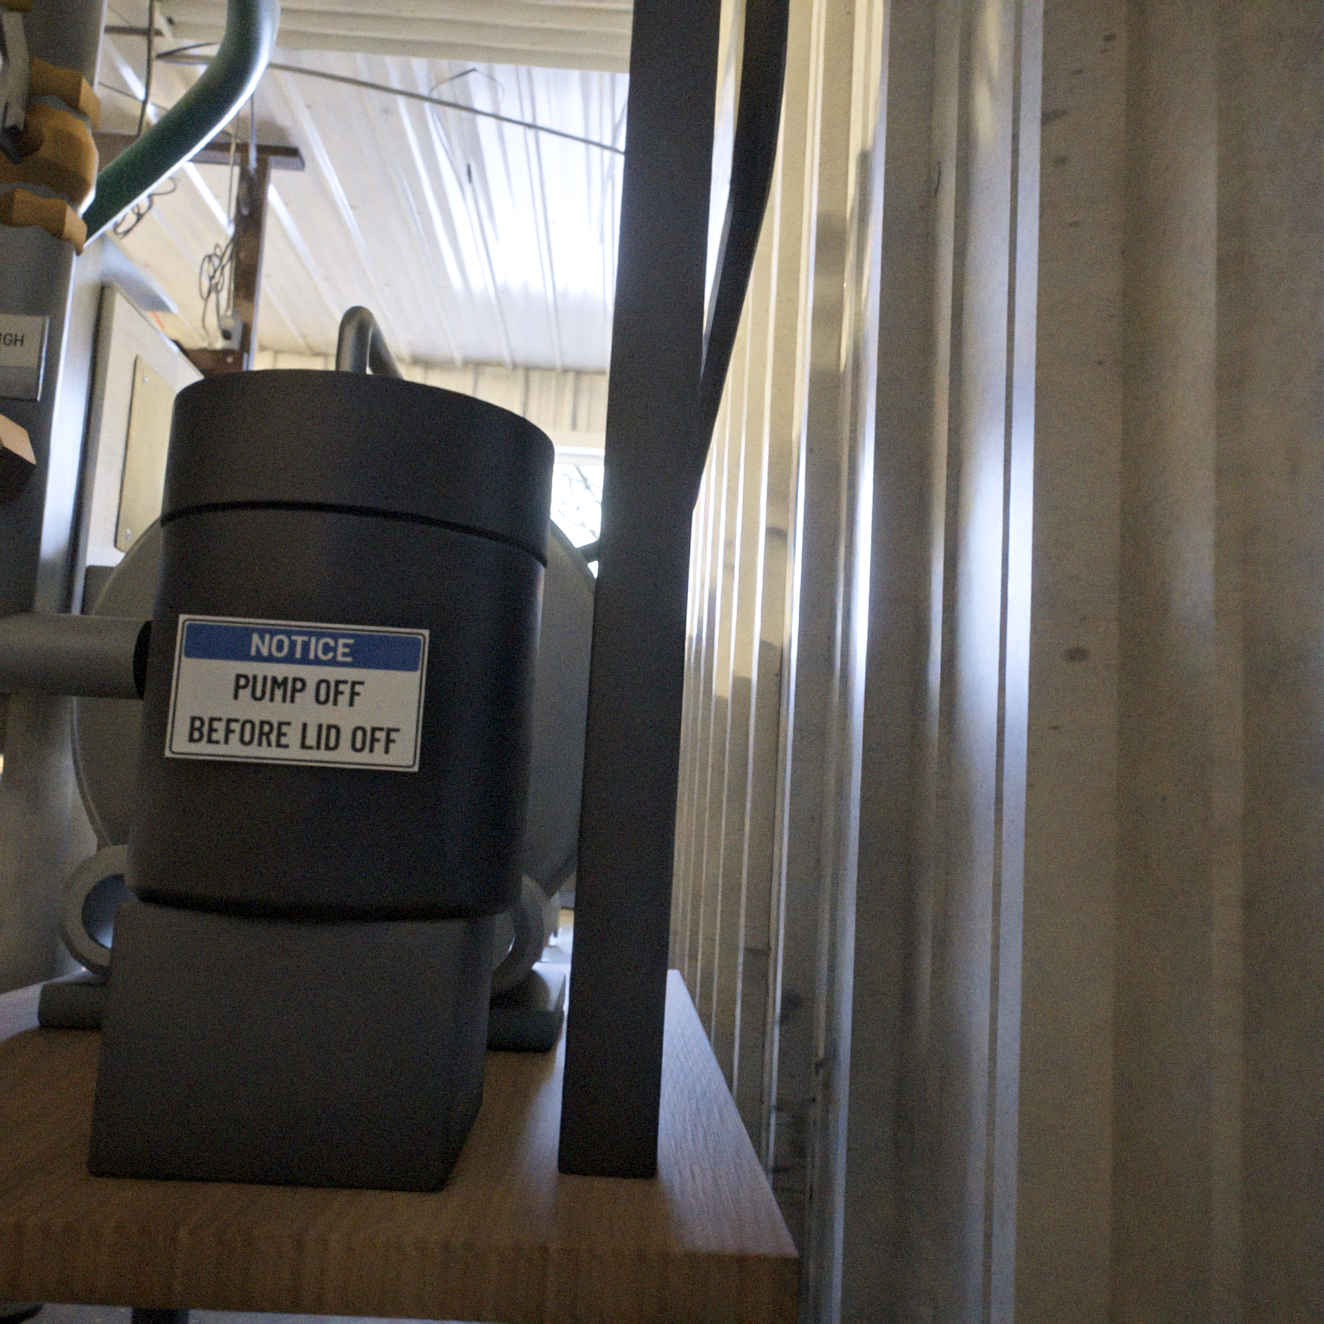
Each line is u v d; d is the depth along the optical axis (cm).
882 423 58.2
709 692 171.0
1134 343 32.9
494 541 38.0
